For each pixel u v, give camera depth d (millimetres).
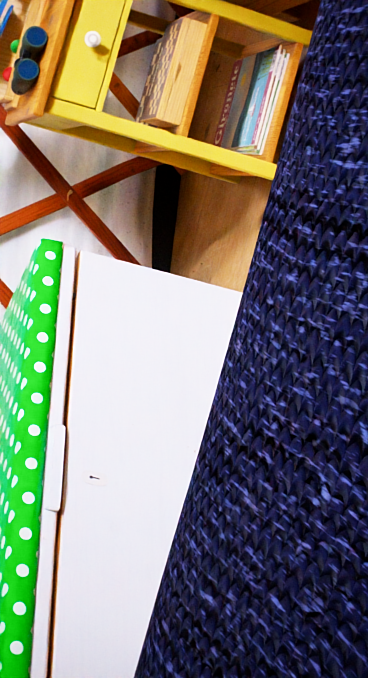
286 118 2404
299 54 2231
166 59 2222
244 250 2460
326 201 486
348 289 447
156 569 1615
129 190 2966
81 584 1556
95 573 1574
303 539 432
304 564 426
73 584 1551
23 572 1527
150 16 2487
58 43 2076
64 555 1572
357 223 453
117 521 1636
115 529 1627
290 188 531
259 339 522
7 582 1515
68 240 2852
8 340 1926
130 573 1595
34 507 1590
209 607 502
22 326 1832
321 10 557
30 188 2870
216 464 537
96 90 2128
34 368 1727
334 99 504
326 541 414
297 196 519
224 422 541
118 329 1839
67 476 1647
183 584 539
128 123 2153
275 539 455
